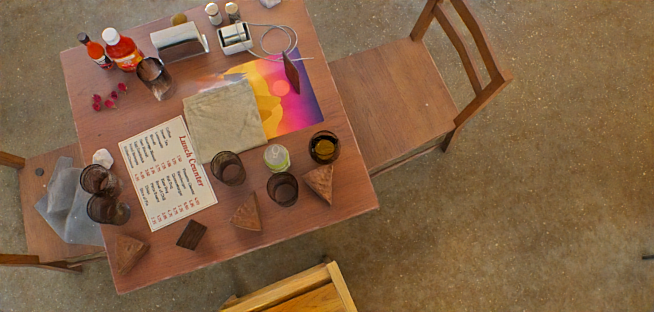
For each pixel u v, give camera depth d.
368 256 2.210
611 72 2.391
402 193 2.267
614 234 2.230
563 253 2.212
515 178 2.282
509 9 2.457
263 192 1.507
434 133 1.856
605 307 2.163
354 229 2.234
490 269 2.198
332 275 1.488
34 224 1.782
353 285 2.184
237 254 1.471
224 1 1.636
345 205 1.500
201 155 1.525
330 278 1.701
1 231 2.224
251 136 1.536
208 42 1.606
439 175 2.284
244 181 1.514
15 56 2.402
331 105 1.563
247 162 1.526
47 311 2.153
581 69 2.394
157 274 1.456
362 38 2.420
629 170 2.291
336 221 1.492
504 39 2.423
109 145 1.535
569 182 2.279
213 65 1.589
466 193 2.268
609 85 2.377
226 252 1.470
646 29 2.441
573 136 2.324
